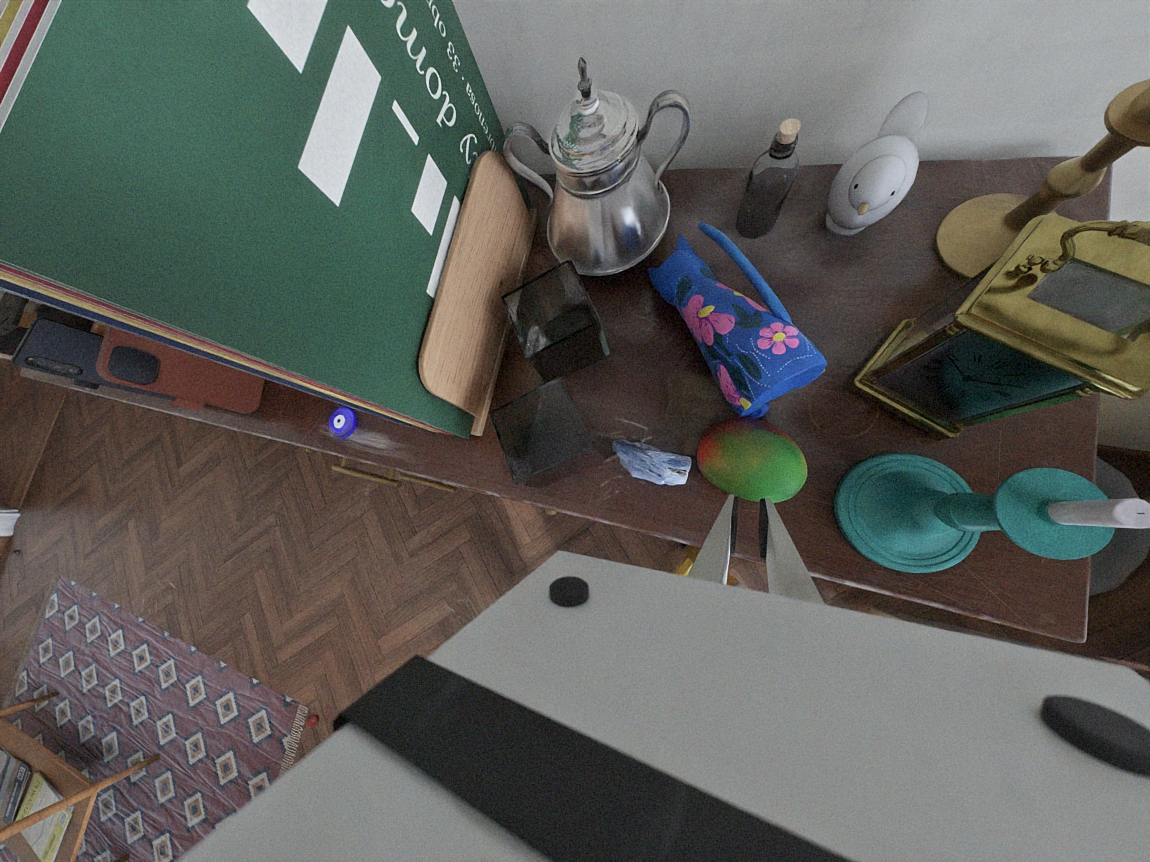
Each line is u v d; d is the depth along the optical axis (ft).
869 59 0.988
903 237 1.108
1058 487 0.618
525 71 1.211
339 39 0.644
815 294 1.145
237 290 0.570
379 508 4.735
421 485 4.633
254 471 5.413
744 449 0.915
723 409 1.156
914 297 1.072
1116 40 0.857
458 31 0.906
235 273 0.564
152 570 5.601
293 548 4.980
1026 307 0.637
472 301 1.137
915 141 1.153
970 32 0.898
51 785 4.569
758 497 0.905
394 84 0.764
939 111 1.064
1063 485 0.617
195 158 0.496
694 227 1.289
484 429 1.365
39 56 0.372
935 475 0.963
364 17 0.678
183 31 0.463
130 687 5.277
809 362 0.810
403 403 0.971
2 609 6.380
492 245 1.184
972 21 0.879
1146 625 2.774
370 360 0.841
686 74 1.117
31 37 0.401
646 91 1.187
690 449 1.159
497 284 1.261
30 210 0.383
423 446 1.421
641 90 1.188
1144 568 2.830
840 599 3.297
